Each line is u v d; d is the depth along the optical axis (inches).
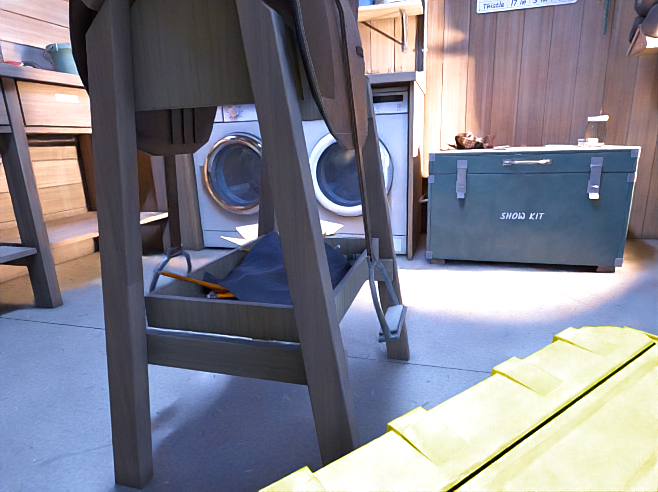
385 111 78.82
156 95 22.74
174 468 31.37
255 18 18.73
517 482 11.49
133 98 22.97
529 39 88.84
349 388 23.69
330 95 22.23
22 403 40.15
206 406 38.70
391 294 31.95
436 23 92.87
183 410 38.23
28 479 30.81
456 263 79.72
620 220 68.78
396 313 30.40
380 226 42.28
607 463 12.04
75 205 92.34
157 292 28.51
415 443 12.50
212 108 34.38
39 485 30.22
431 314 57.11
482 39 91.23
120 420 28.16
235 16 20.44
